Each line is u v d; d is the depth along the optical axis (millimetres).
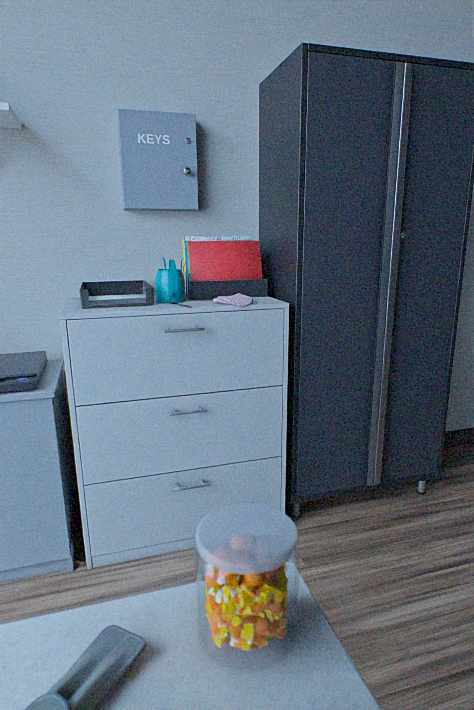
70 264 1892
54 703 414
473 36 2151
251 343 1697
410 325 1914
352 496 2207
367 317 1846
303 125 1587
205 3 1801
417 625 1469
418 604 1553
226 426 1751
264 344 1713
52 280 1887
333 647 498
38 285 1877
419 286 1880
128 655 474
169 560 1777
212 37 1838
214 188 1982
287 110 1673
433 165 1765
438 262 1878
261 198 2007
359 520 2019
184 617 539
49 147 1769
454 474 2404
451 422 2691
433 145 1745
